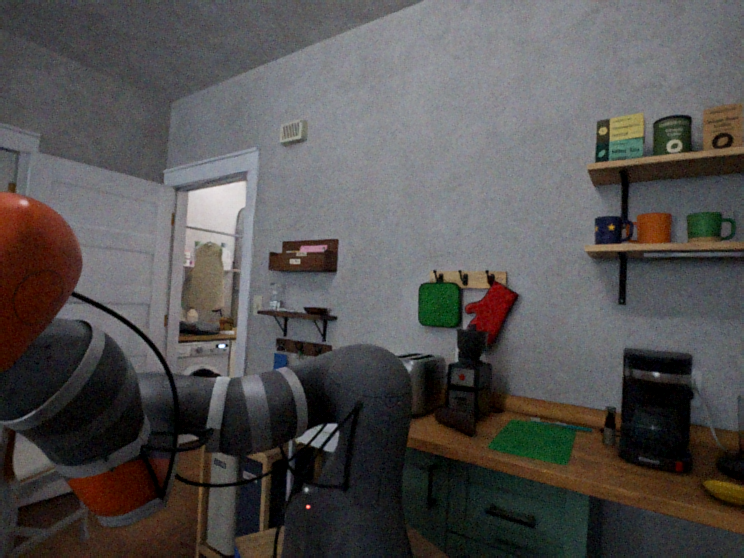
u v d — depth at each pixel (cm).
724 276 123.2
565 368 146.8
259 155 245.6
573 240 147.9
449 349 171.9
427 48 186.5
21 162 231.2
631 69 140.4
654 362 107.8
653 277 133.6
